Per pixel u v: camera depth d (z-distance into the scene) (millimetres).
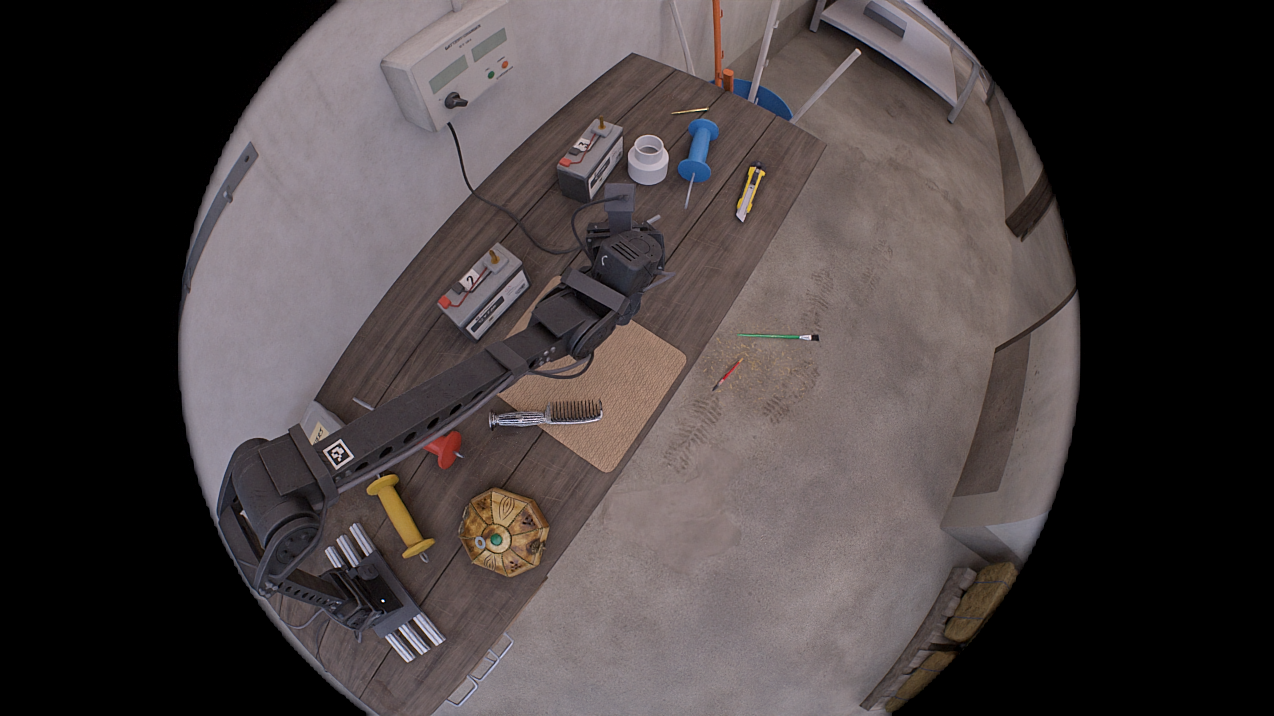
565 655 1325
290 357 629
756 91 1426
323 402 740
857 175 1972
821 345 1691
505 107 796
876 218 1892
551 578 1422
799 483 1529
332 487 258
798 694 1241
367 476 284
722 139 931
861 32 2161
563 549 676
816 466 1547
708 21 1262
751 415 1607
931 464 1534
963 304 1765
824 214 1884
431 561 659
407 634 593
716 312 802
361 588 543
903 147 2072
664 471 1546
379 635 578
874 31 2203
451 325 790
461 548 670
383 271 772
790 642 1331
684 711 1240
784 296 1752
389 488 656
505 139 867
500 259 712
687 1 1054
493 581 654
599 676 1298
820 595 1390
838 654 1295
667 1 976
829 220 1875
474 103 712
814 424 1596
